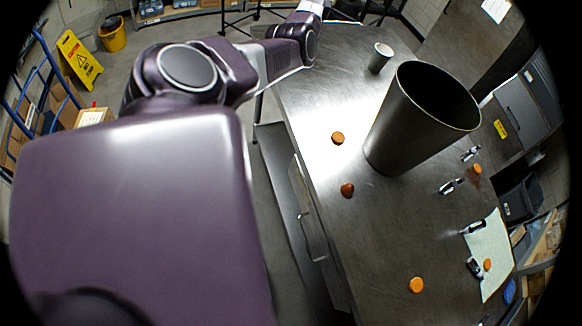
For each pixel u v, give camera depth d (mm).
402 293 564
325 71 849
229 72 254
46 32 1355
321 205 637
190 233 108
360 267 582
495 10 1035
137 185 112
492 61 1307
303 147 700
